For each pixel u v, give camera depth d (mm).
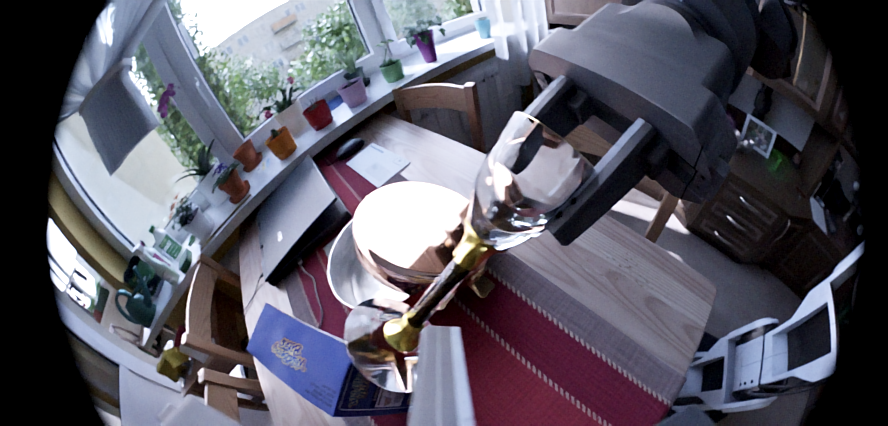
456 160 593
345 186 646
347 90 769
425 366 57
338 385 141
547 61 109
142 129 235
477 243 106
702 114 51
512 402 260
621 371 241
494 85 1365
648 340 253
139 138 238
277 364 158
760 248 561
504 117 1571
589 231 390
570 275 353
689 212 907
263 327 186
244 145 795
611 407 215
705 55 52
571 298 329
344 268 423
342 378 145
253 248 598
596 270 345
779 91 272
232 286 880
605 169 82
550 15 1021
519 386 272
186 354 476
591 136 453
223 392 268
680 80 58
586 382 249
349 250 442
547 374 272
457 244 348
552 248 390
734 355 260
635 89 69
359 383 159
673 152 79
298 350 164
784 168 461
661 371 217
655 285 297
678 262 302
